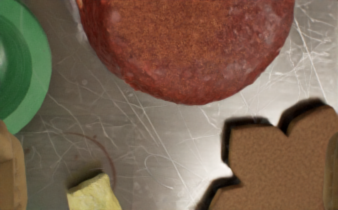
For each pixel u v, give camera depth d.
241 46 0.339
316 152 0.417
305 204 0.423
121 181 0.406
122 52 0.332
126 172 0.405
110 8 0.326
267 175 0.414
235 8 0.334
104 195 0.387
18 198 0.179
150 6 0.326
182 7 0.329
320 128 0.414
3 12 0.338
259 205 0.416
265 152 0.410
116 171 0.404
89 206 0.387
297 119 0.412
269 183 0.415
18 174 0.194
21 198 0.199
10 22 0.341
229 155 0.410
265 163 0.412
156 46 0.331
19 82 0.354
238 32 0.337
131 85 0.350
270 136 0.409
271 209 0.419
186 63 0.335
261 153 0.410
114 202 0.391
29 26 0.342
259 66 0.347
